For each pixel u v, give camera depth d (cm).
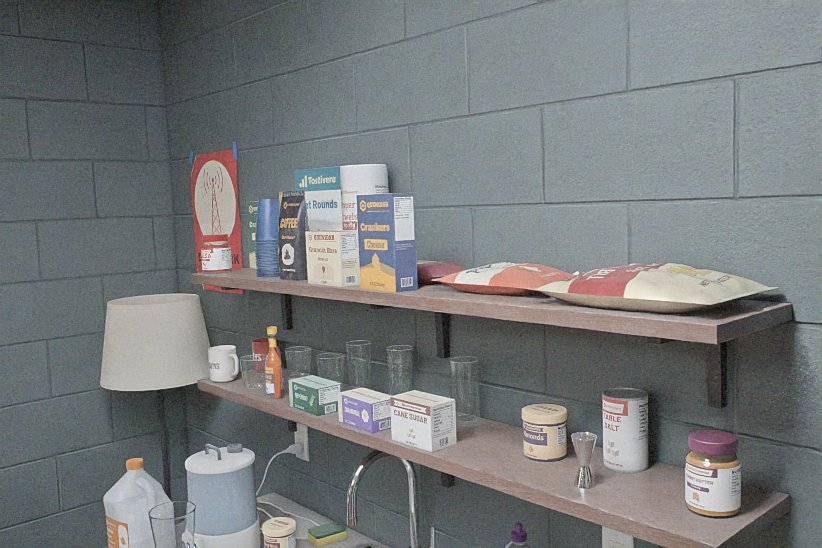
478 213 171.5
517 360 166.9
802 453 123.5
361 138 199.8
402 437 159.6
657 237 139.2
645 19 137.0
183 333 249.1
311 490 233.4
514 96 160.8
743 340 129.0
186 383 247.7
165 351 244.9
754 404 128.7
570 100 150.4
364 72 196.5
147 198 280.2
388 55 189.0
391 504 204.6
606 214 146.7
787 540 126.6
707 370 134.3
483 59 166.2
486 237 170.3
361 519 215.4
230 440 269.6
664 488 130.0
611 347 148.6
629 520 118.5
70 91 260.3
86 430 269.1
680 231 135.7
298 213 188.9
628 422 137.0
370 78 194.9
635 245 142.7
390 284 158.1
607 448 140.0
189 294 270.5
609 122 144.4
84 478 269.4
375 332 203.0
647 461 139.5
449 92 174.7
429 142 181.1
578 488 131.4
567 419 158.2
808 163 118.8
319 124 213.0
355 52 198.4
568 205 153.1
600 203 147.5
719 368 130.3
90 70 264.5
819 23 115.8
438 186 180.2
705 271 121.5
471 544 183.0
